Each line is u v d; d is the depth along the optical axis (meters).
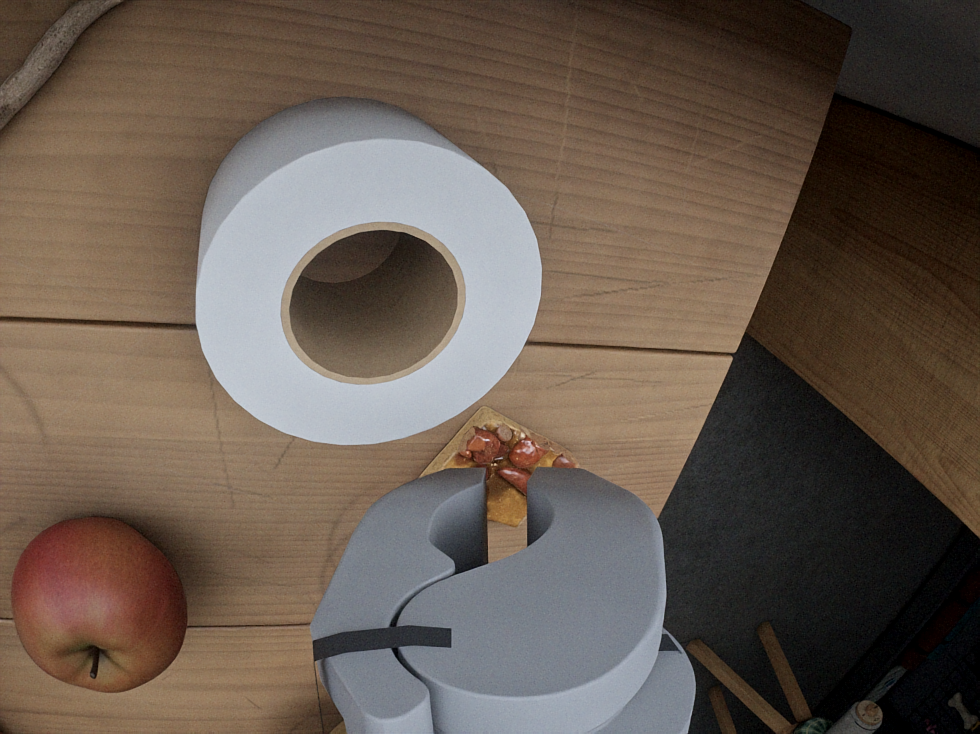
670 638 0.129
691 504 1.709
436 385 0.187
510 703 0.099
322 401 0.178
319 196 0.150
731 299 0.288
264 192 0.145
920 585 2.816
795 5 0.223
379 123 0.163
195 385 0.229
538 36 0.204
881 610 2.761
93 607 0.191
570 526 0.155
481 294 0.177
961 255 0.830
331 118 0.168
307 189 0.148
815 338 1.095
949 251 0.850
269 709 0.340
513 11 0.197
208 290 0.152
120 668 0.204
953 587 2.622
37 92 0.161
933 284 0.878
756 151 0.253
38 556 0.196
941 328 0.864
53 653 0.190
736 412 1.578
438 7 0.189
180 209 0.196
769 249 0.281
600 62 0.215
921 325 0.898
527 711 0.099
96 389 0.216
